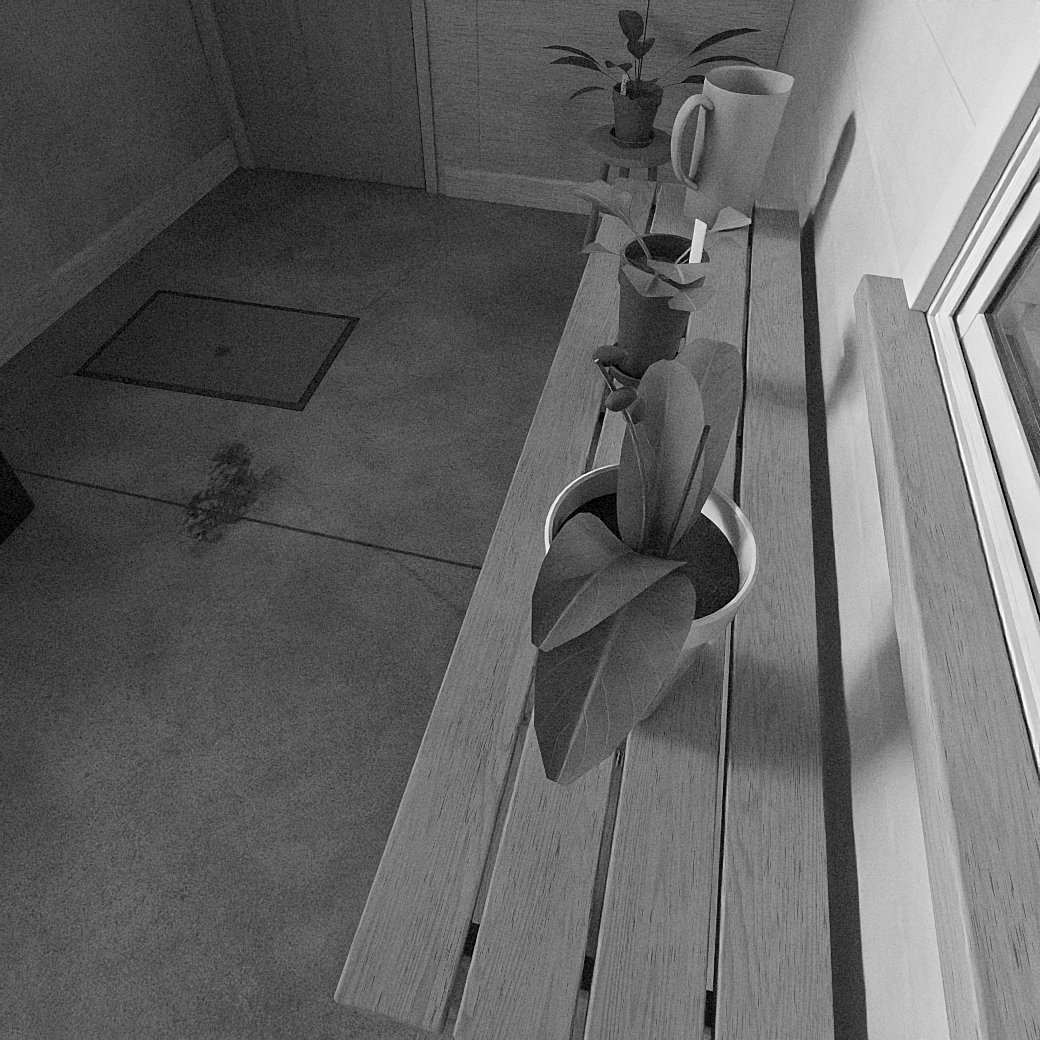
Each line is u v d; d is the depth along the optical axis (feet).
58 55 7.048
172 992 3.675
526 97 8.537
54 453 6.259
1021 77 1.580
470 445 6.432
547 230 9.101
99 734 4.578
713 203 3.678
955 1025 0.959
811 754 1.897
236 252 8.586
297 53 8.816
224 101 9.489
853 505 2.315
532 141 8.912
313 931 3.870
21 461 6.186
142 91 8.200
